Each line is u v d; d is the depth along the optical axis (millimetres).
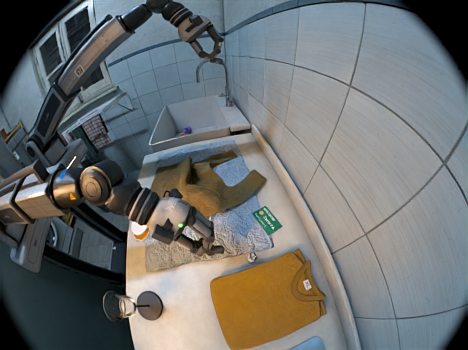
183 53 761
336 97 209
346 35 104
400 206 138
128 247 378
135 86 842
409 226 121
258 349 229
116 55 545
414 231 111
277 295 285
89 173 134
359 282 230
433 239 75
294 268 318
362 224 226
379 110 134
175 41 653
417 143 89
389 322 118
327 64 185
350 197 252
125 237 987
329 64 181
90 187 139
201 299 306
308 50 207
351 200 250
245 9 310
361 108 166
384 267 167
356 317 220
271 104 483
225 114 839
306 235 397
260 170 550
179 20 161
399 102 93
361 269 228
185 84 992
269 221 425
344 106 200
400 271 129
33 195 84
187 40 218
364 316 193
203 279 336
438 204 69
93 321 438
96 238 1223
